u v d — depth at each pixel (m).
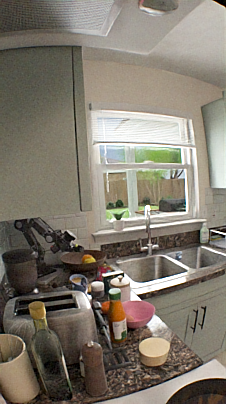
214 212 1.812
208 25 0.780
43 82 0.299
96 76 1.396
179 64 1.380
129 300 0.887
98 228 1.610
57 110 0.313
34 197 0.324
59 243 1.217
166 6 0.175
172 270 1.386
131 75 1.461
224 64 1.228
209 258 1.531
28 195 0.321
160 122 1.585
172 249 1.634
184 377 0.455
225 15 0.627
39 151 0.316
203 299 1.157
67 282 1.189
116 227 1.550
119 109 1.444
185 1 0.157
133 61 1.395
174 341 0.618
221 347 1.321
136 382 0.464
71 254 1.481
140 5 0.180
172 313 1.102
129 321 0.673
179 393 0.360
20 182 0.315
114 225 1.557
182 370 0.478
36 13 0.182
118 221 1.532
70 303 0.589
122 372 0.510
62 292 0.658
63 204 0.337
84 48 1.183
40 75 0.296
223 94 1.340
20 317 0.509
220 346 1.321
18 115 0.299
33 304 0.389
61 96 0.311
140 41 0.284
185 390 0.367
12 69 0.281
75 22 0.219
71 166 0.332
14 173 0.311
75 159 0.332
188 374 0.463
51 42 0.273
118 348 0.618
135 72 1.465
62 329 0.519
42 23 0.209
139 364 0.536
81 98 0.321
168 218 1.759
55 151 0.323
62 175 0.330
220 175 1.612
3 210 0.314
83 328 0.537
